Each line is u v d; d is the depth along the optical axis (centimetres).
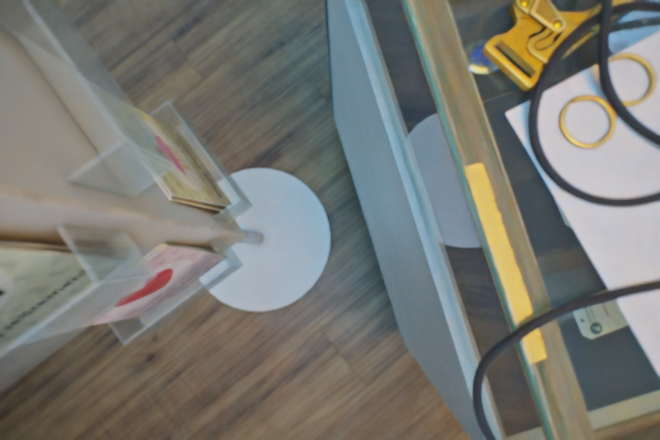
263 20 120.5
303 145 117.2
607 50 21.8
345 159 116.7
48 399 112.6
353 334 112.6
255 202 113.8
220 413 111.5
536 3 22.5
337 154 116.8
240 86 119.0
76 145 23.2
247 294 112.3
